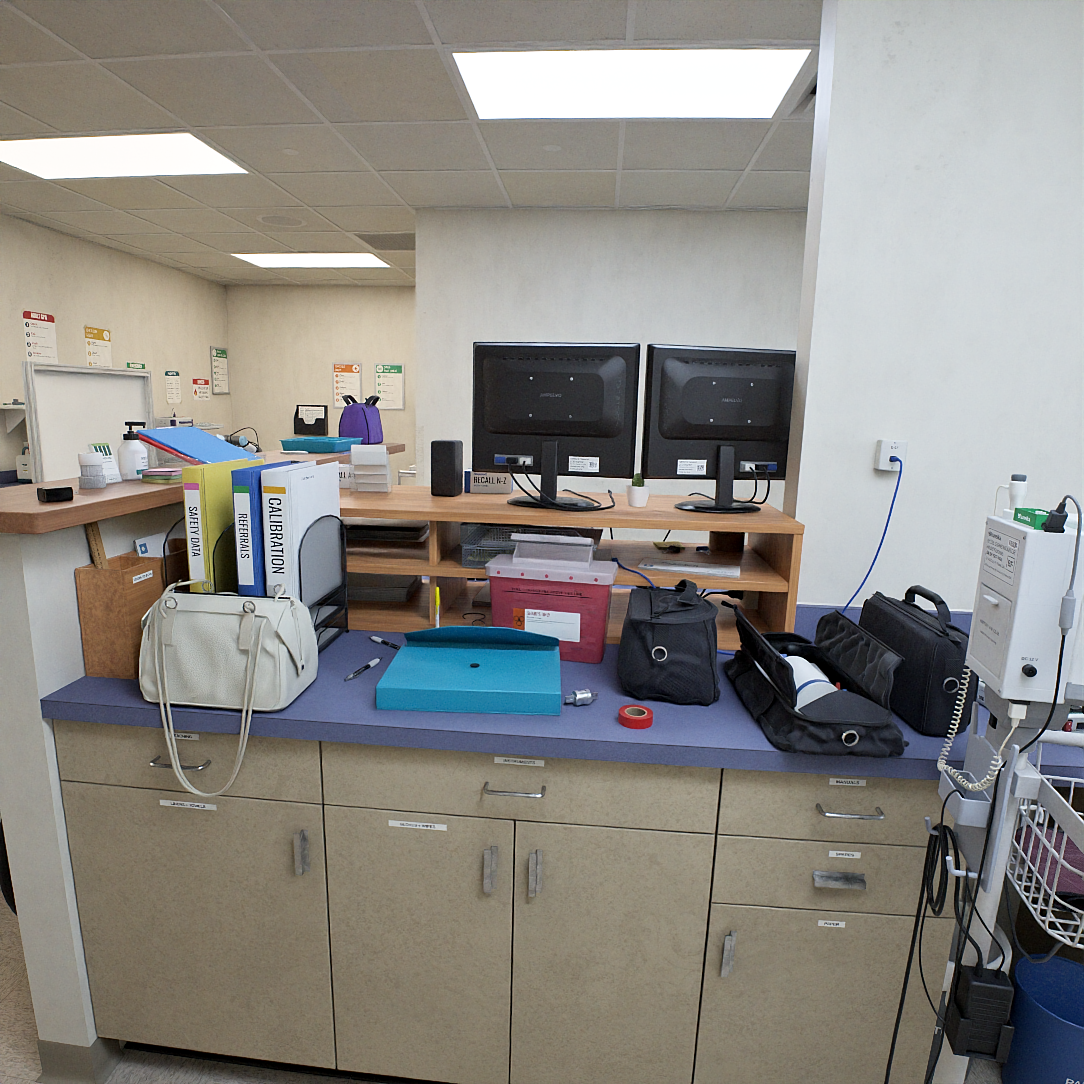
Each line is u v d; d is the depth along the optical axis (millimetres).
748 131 2816
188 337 6346
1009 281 1514
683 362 1667
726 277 4009
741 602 1924
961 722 1199
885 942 1227
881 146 1488
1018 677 869
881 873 1202
